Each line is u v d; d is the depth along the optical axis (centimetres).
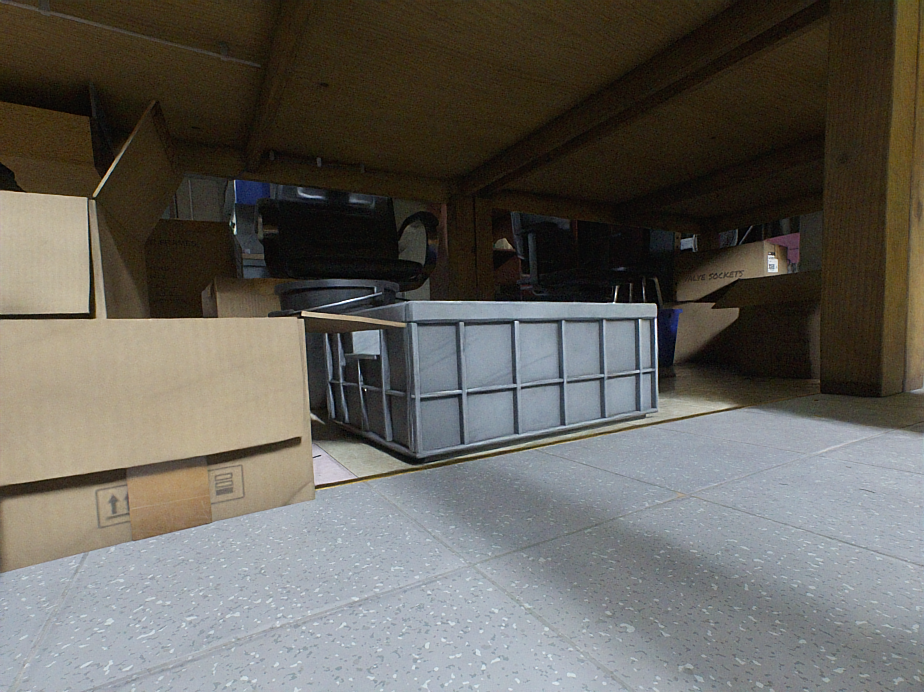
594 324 61.4
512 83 125.2
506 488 40.0
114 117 135.7
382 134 153.2
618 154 178.7
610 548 28.1
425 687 17.5
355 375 62.5
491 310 51.2
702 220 289.9
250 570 27.1
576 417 60.2
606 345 61.6
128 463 30.2
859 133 79.4
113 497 31.3
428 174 192.7
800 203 248.4
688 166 194.9
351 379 64.0
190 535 32.5
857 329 81.2
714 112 147.1
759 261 158.5
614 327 63.6
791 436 54.5
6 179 73.9
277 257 169.7
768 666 18.0
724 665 18.1
